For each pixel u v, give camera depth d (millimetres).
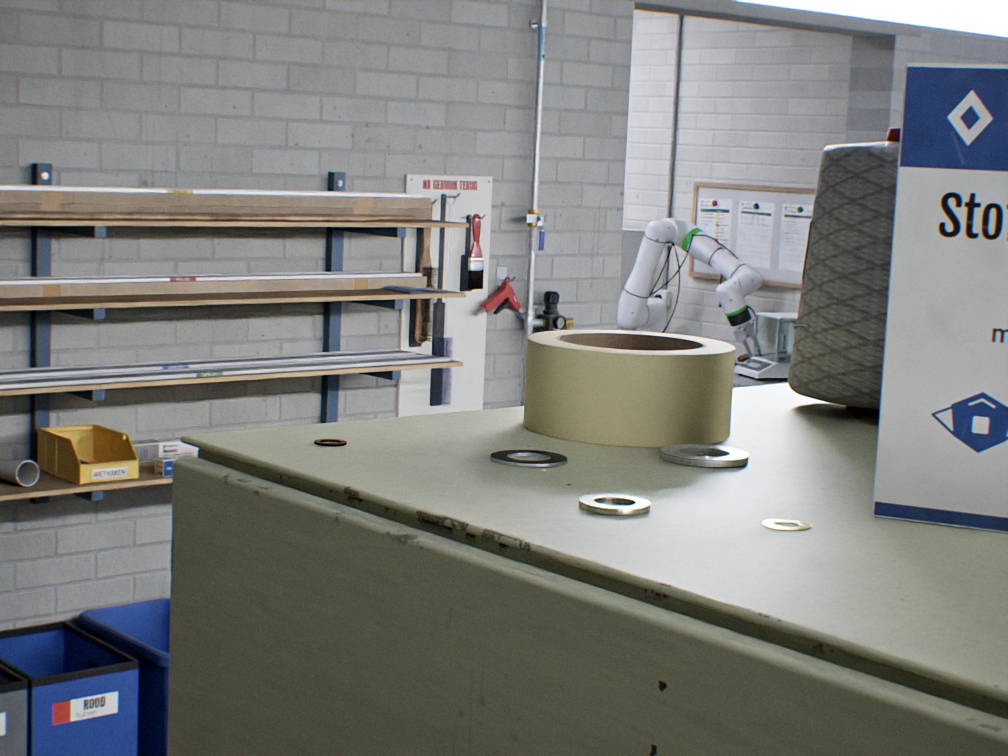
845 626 548
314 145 4642
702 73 7964
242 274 4458
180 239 4411
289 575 750
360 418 4865
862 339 969
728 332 7926
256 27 4476
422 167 4893
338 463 786
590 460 823
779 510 725
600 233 5386
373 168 4781
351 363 4451
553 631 618
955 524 706
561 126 5220
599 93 5305
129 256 4322
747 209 7781
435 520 688
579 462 816
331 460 793
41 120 4121
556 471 791
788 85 7576
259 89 4507
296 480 771
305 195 4447
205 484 801
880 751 508
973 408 698
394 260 4870
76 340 4257
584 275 5364
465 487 744
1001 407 693
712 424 883
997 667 510
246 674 782
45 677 3823
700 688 563
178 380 4084
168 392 4447
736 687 551
